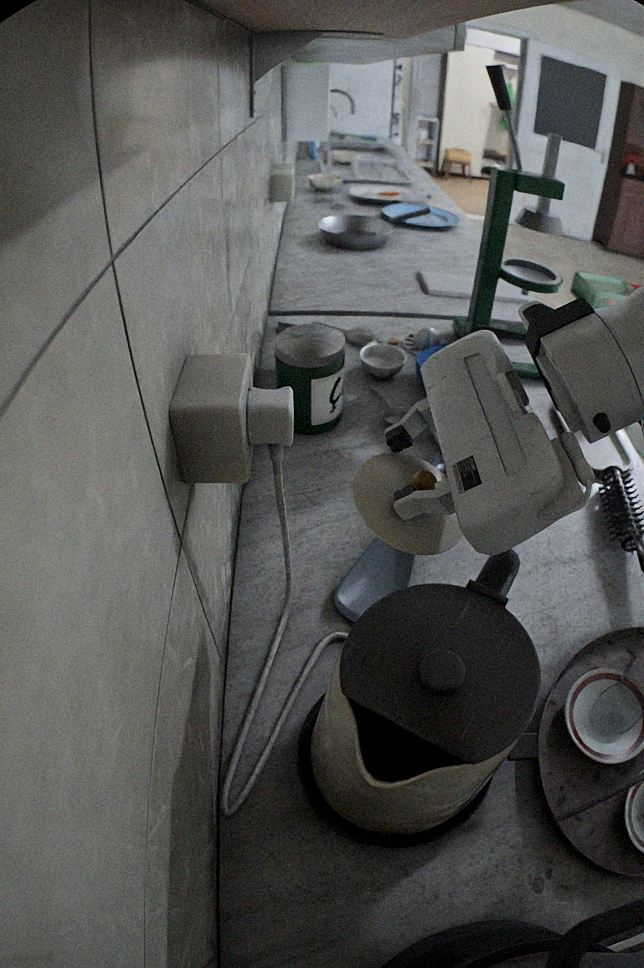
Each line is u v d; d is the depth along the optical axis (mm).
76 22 102
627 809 370
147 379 265
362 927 326
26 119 101
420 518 390
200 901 293
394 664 274
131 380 239
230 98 408
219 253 449
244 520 621
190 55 246
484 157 5692
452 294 1050
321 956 306
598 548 606
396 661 275
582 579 574
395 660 276
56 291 150
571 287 3276
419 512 379
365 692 266
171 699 298
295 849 376
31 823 116
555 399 370
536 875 351
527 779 418
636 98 2933
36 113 105
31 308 135
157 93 207
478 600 306
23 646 134
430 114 5402
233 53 381
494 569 337
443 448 367
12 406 131
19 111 96
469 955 255
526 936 268
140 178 213
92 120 145
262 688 477
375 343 895
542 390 829
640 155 3600
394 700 262
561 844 370
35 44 87
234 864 363
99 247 181
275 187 911
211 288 425
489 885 349
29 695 133
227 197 464
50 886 114
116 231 196
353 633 292
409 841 367
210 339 434
